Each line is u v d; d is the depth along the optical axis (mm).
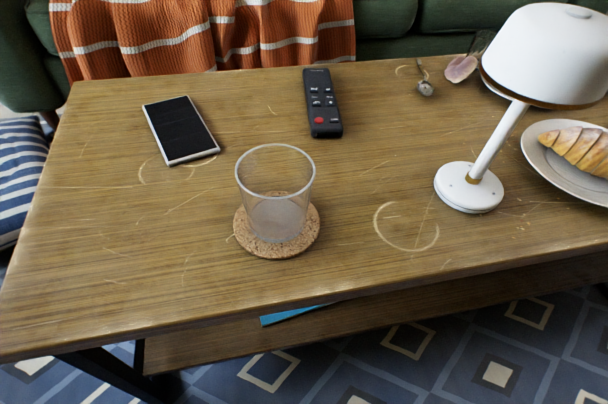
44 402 655
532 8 301
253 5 855
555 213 445
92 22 799
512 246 409
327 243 401
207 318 342
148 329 333
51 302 343
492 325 787
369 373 712
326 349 739
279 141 512
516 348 756
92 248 383
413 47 1068
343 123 546
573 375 725
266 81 614
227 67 959
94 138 499
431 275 381
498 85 311
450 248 404
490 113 580
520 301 828
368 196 450
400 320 640
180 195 438
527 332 780
